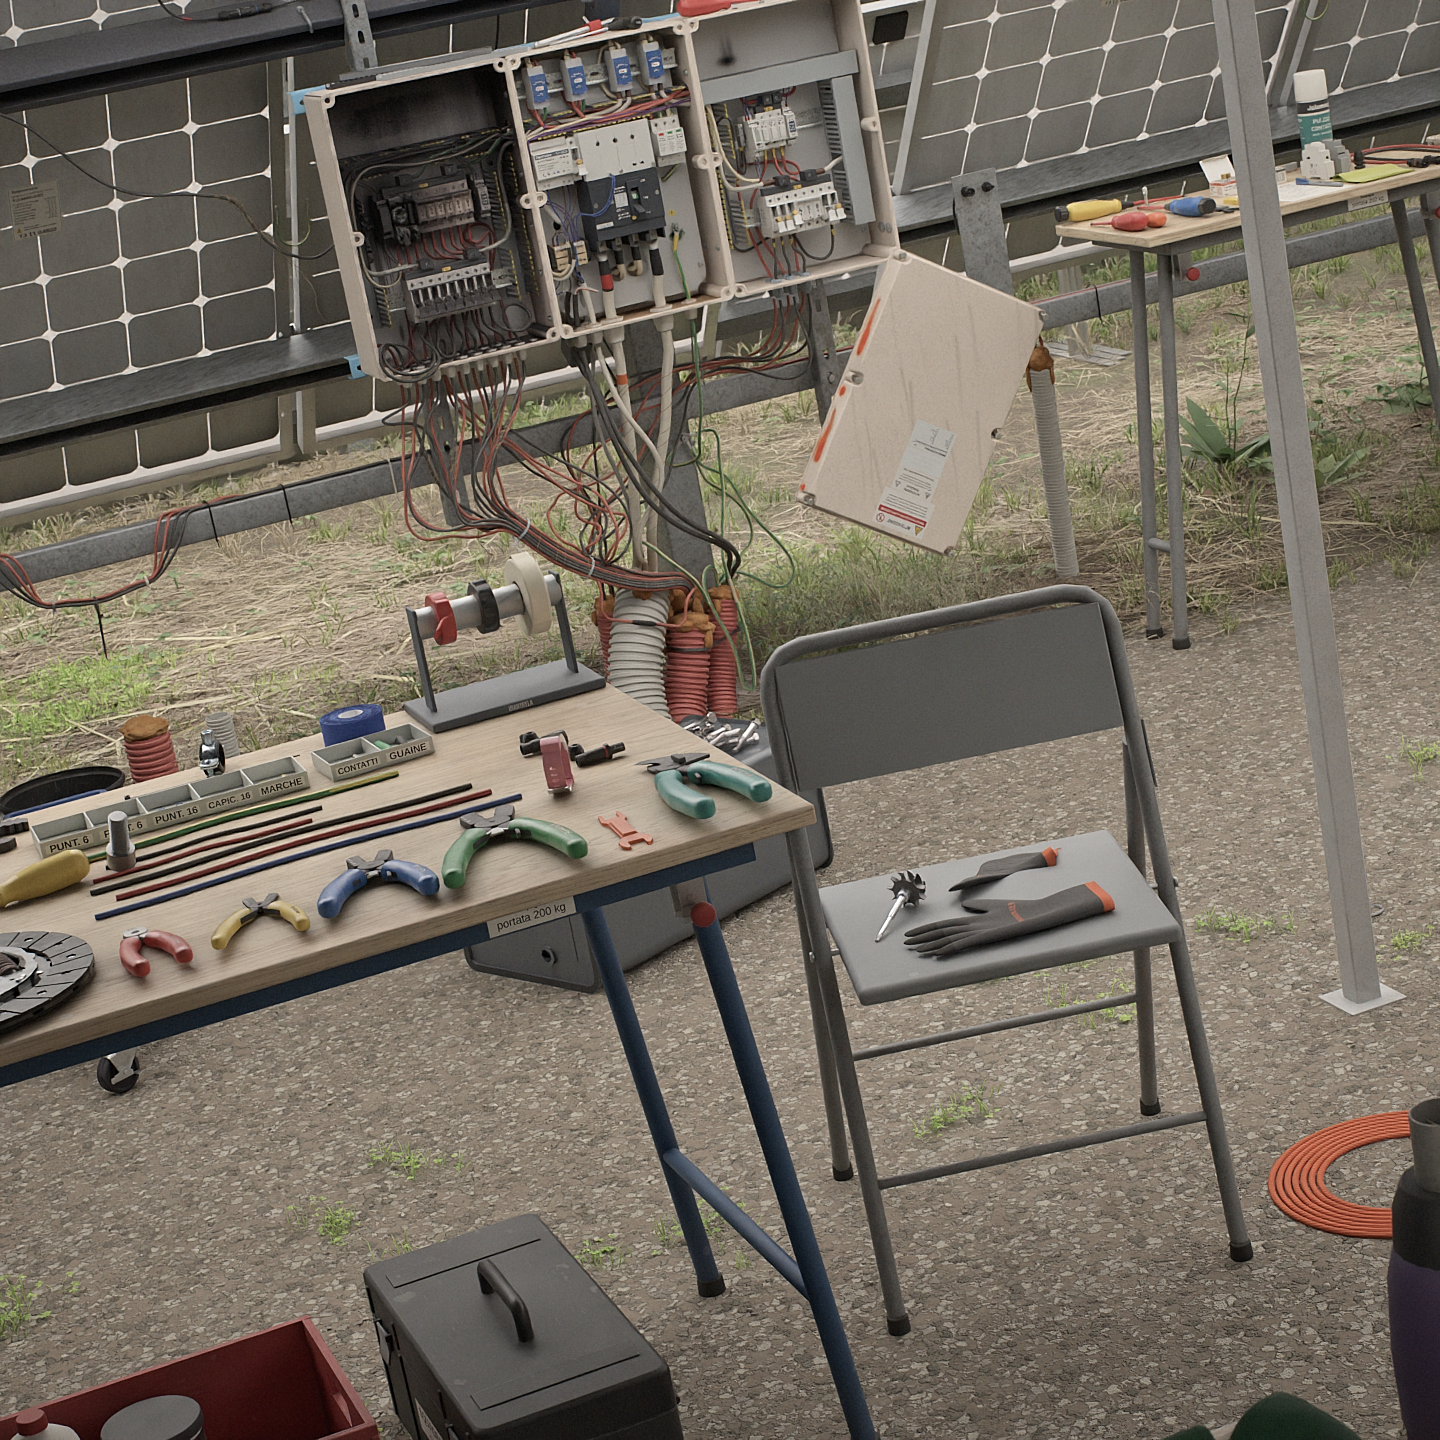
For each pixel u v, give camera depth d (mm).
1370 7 7144
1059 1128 4099
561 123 5766
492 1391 3269
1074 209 6076
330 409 6770
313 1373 3478
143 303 6290
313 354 6453
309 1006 5046
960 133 6905
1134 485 7405
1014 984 4605
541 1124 4415
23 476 6542
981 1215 3895
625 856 3003
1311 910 4679
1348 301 9293
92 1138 4664
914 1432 3415
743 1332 3708
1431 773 5168
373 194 5713
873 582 6221
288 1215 4268
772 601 6677
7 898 3188
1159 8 6848
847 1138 4186
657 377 6123
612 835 3073
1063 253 7397
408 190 5735
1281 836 5007
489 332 5896
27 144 5842
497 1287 3415
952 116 6849
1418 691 5598
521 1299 3377
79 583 7879
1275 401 4074
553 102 5793
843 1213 3969
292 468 9977
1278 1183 3821
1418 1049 4138
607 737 3406
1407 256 6253
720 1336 3709
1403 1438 3229
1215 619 6274
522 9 5901
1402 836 4910
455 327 5790
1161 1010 4415
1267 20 7031
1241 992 4427
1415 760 5244
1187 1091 4139
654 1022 4713
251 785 3401
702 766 3170
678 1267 3905
